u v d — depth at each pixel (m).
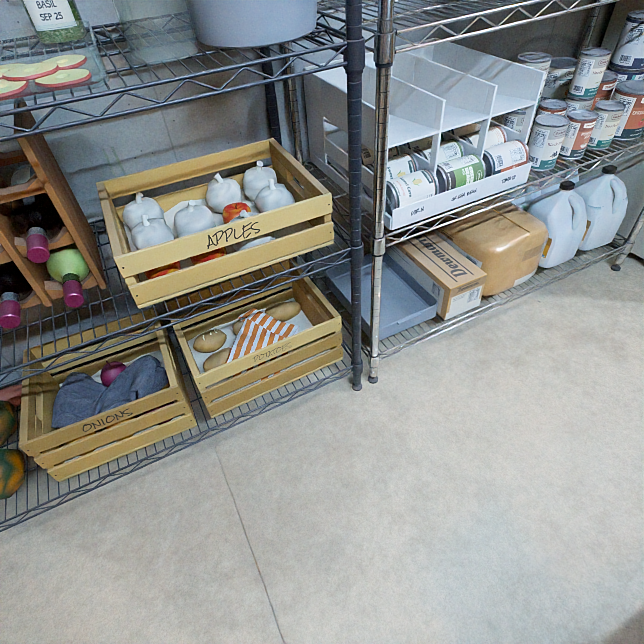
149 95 0.986
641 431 1.156
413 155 1.002
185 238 0.786
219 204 1.008
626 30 1.195
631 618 0.879
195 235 0.791
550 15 0.801
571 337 1.396
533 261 1.348
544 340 1.394
